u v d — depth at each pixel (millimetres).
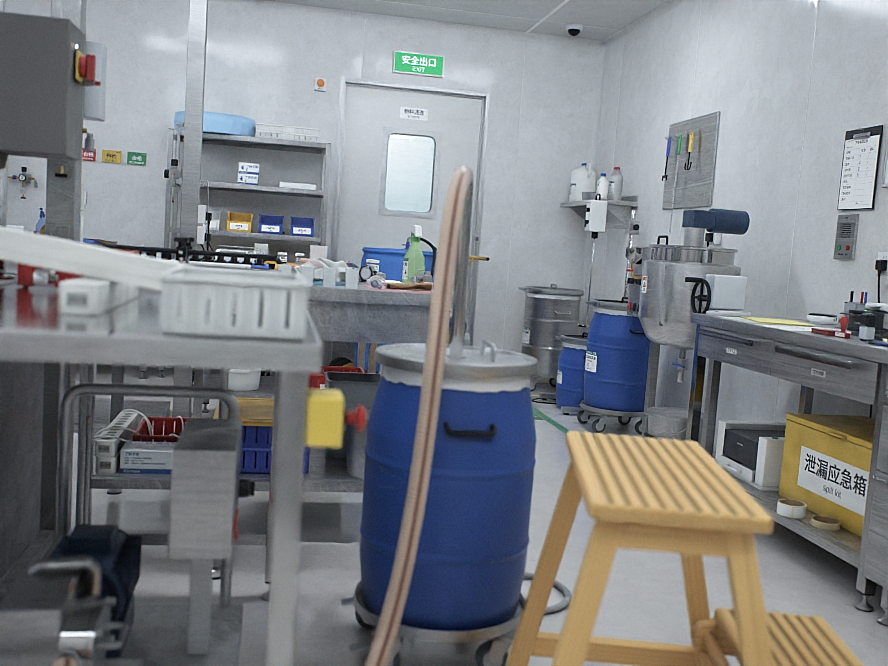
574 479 1755
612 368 4801
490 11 5865
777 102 4185
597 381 4854
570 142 6517
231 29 5995
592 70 6491
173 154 6008
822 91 3840
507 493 1927
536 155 6480
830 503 2925
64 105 1992
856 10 3640
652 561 2837
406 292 2721
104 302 1460
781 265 4084
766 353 3082
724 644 1718
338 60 6147
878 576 2413
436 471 1874
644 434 4172
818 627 1675
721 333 3328
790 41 4103
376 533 1961
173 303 1213
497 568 1934
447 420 1877
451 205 1729
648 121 5644
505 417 1915
